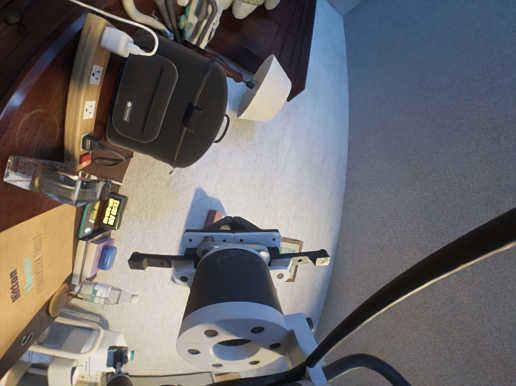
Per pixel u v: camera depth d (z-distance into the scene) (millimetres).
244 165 967
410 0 1103
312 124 1339
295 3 1252
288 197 1127
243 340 67
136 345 564
